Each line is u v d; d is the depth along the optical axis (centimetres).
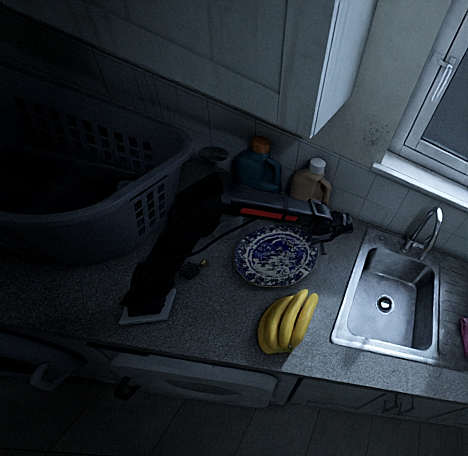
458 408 112.6
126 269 65.6
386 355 81.3
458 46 78.2
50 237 50.8
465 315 107.1
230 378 77.6
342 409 122.0
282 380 90.7
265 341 66.7
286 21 40.1
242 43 43.1
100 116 67.1
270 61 44.8
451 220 112.6
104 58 73.6
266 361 66.5
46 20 41.4
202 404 113.8
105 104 65.6
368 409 119.1
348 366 74.4
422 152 103.9
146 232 70.4
